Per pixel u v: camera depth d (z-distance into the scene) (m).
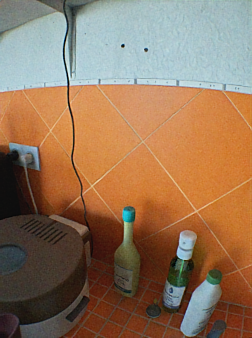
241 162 0.428
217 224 0.499
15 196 0.734
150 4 0.402
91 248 0.735
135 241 0.634
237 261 0.503
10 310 0.338
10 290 0.356
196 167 0.479
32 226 0.564
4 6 0.405
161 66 0.446
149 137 0.507
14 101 0.676
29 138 0.696
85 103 0.553
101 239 0.695
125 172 0.568
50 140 0.653
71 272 0.423
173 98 0.451
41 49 0.569
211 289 0.405
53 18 0.516
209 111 0.426
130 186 0.576
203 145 0.456
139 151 0.530
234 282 0.526
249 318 0.491
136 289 0.597
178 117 0.460
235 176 0.444
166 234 0.575
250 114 0.389
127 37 0.454
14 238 0.508
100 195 0.633
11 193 0.713
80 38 0.504
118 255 0.555
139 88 0.477
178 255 0.478
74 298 0.439
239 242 0.486
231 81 0.392
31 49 0.585
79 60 0.528
